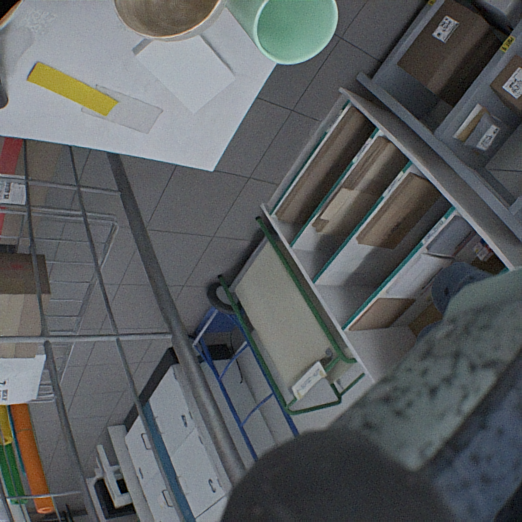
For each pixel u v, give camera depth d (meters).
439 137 1.420
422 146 1.723
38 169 1.011
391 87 1.672
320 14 0.320
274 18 0.357
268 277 2.050
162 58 0.397
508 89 1.264
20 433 1.082
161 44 0.384
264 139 1.741
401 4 1.477
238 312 2.164
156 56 0.392
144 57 0.387
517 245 1.444
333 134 1.733
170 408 2.508
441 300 0.085
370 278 1.957
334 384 2.165
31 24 0.312
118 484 3.677
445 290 0.084
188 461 2.355
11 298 0.604
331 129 1.731
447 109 1.830
